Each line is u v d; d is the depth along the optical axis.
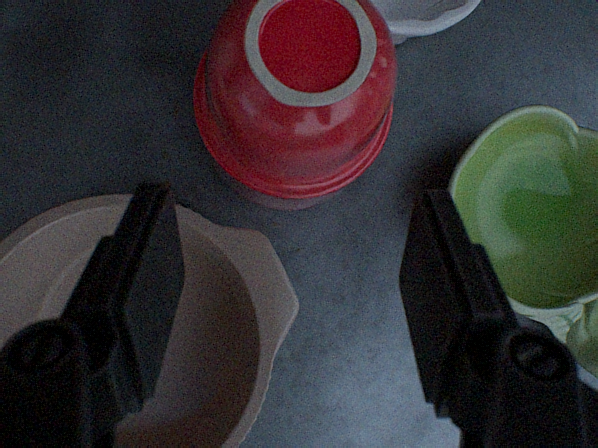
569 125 0.215
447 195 0.108
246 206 0.224
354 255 0.228
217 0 0.233
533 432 0.067
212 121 0.173
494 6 0.248
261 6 0.141
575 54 0.250
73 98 0.221
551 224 0.232
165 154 0.223
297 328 0.221
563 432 0.067
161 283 0.104
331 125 0.144
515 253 0.228
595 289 0.209
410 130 0.237
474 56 0.244
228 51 0.142
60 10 0.224
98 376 0.079
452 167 0.237
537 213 0.233
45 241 0.176
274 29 0.142
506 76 0.245
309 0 0.144
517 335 0.081
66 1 0.225
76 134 0.220
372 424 0.221
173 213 0.113
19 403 0.068
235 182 0.192
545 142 0.226
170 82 0.226
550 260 0.227
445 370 0.091
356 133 0.150
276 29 0.142
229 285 0.211
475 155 0.219
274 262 0.176
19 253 0.170
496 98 0.243
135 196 0.104
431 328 0.097
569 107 0.247
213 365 0.207
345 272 0.226
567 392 0.072
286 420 0.217
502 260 0.225
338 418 0.219
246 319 0.198
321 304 0.224
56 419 0.066
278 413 0.217
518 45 0.247
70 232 0.182
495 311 0.081
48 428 0.065
